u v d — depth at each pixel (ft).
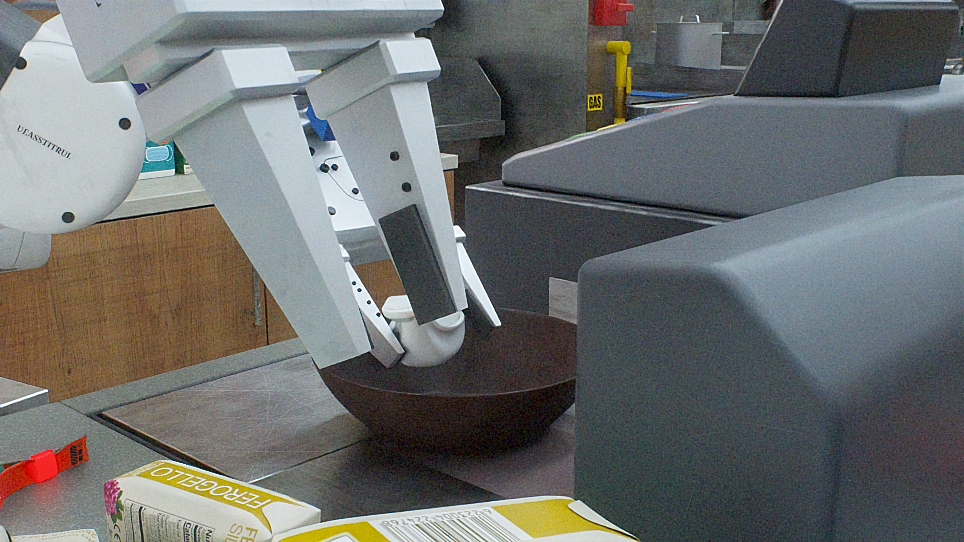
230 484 1.547
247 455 2.034
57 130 1.782
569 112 11.363
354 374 2.251
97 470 1.977
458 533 0.871
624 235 2.676
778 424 1.139
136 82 0.800
